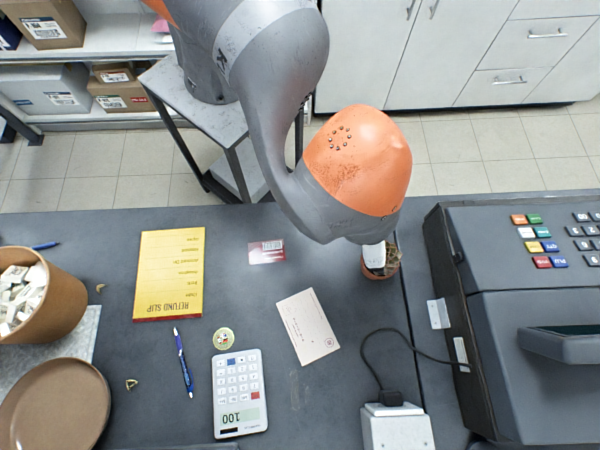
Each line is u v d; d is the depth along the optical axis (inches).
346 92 66.90
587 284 21.45
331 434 23.94
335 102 69.45
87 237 29.80
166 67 41.47
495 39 57.07
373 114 13.01
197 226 30.14
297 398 24.82
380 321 26.88
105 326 26.88
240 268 28.62
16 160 72.76
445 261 25.54
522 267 22.21
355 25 53.26
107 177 71.06
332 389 25.03
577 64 63.26
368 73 62.58
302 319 26.97
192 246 29.20
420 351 25.72
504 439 20.05
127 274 28.49
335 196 13.42
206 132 38.33
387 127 12.71
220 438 23.29
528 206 25.12
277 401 24.75
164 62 41.79
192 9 13.56
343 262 28.77
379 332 26.56
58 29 53.77
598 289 21.07
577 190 31.28
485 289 21.35
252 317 27.06
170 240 29.42
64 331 25.73
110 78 63.28
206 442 23.81
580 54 61.10
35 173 71.51
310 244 29.41
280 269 28.57
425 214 30.45
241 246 29.38
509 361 19.49
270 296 27.69
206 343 26.33
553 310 20.58
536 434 18.12
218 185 63.50
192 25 14.16
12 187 70.24
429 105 71.70
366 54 58.55
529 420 18.37
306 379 25.30
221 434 23.31
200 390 25.07
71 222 30.36
